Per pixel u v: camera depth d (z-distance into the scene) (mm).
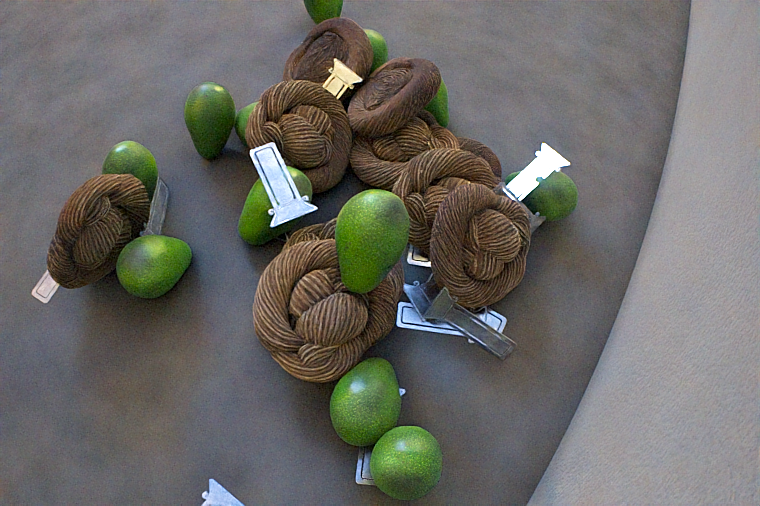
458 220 508
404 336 566
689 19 952
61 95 732
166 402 534
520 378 546
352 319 495
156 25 803
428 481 416
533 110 720
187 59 756
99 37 796
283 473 506
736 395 221
